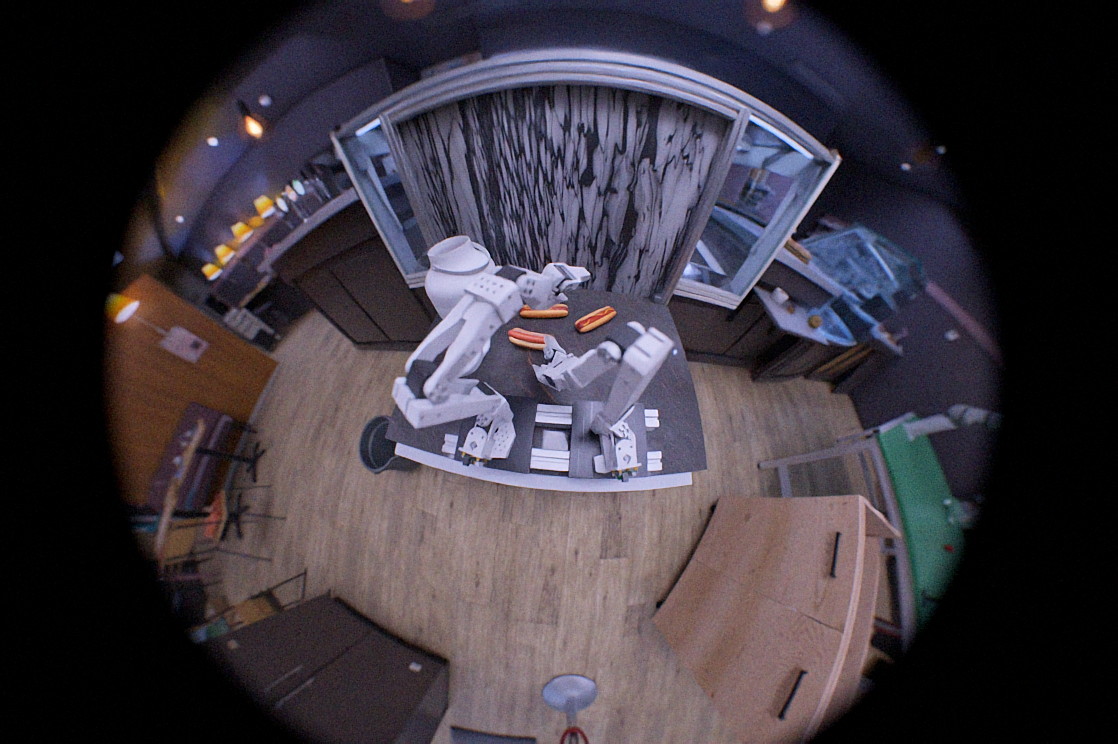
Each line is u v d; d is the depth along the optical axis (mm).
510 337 499
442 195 355
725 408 1111
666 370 484
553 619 522
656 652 342
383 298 885
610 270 570
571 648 413
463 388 240
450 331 172
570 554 734
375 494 819
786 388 1156
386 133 162
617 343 163
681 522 770
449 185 333
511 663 348
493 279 172
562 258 552
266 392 1126
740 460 905
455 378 164
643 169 281
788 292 576
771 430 976
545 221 445
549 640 445
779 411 1047
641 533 769
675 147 214
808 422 947
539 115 199
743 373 1259
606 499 887
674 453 373
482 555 717
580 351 516
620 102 159
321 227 397
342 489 787
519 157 287
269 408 1025
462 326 179
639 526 792
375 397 1183
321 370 1328
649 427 374
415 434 399
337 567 480
